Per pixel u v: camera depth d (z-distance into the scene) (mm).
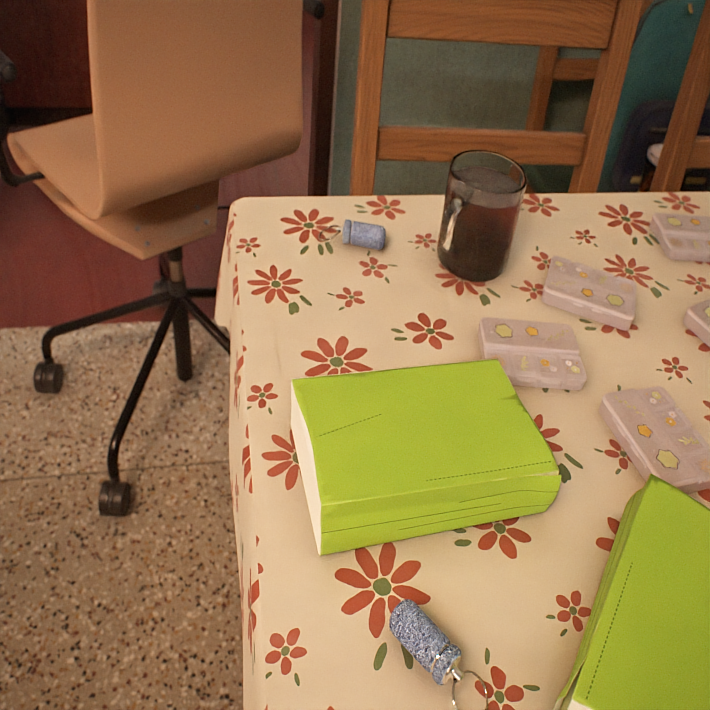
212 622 1267
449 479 470
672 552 446
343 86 1559
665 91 1373
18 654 1194
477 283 709
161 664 1205
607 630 403
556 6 891
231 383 659
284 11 1139
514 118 1682
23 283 1886
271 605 442
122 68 1005
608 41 923
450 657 405
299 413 506
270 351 608
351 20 1480
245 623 499
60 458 1491
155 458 1515
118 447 1355
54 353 1711
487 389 539
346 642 430
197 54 1075
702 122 1358
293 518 490
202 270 2002
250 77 1162
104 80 997
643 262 766
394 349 626
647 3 1513
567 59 1535
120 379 1670
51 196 1374
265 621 434
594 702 370
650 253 781
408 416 510
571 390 610
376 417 506
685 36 1322
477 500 482
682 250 767
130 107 1044
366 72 891
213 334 1489
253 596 451
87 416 1580
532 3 885
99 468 1482
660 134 1362
